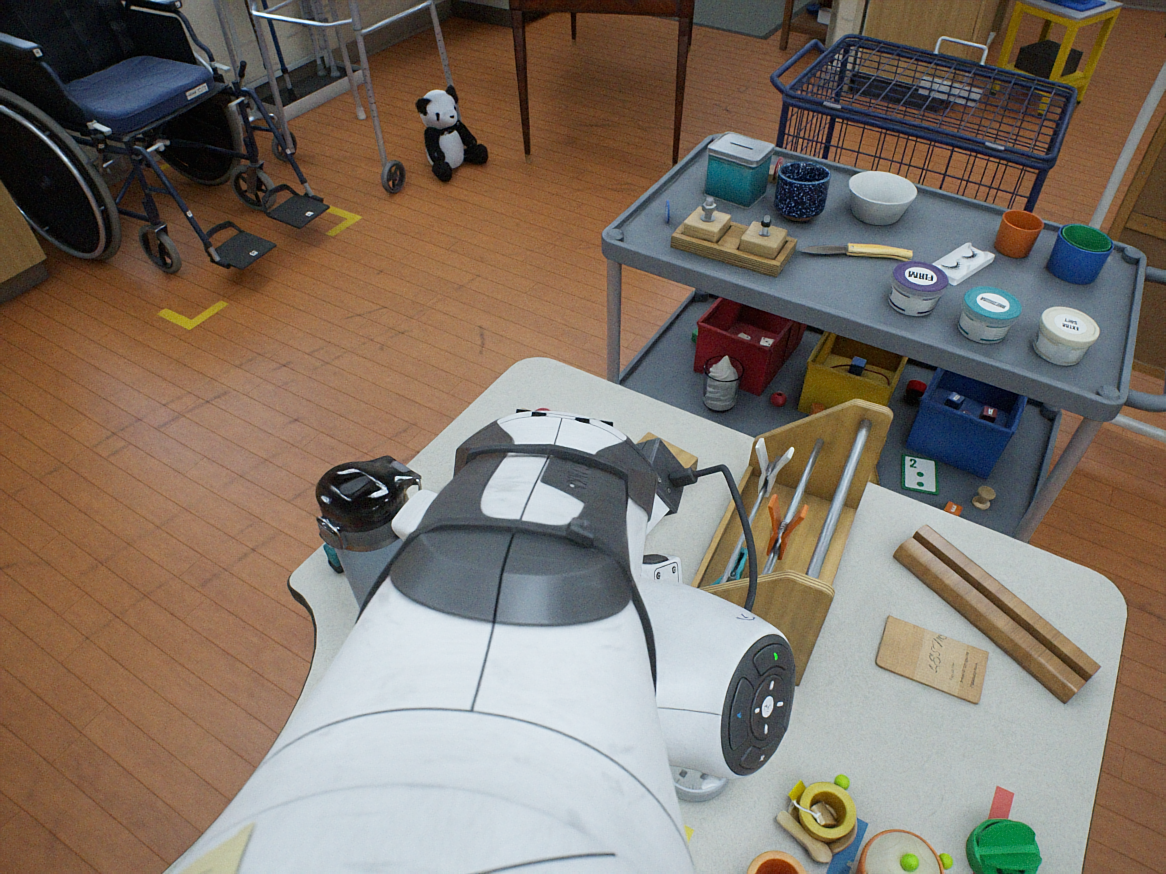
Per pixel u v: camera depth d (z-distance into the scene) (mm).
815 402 1492
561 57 4065
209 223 2918
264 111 2634
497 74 3902
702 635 378
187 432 2161
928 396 1393
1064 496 2037
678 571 542
